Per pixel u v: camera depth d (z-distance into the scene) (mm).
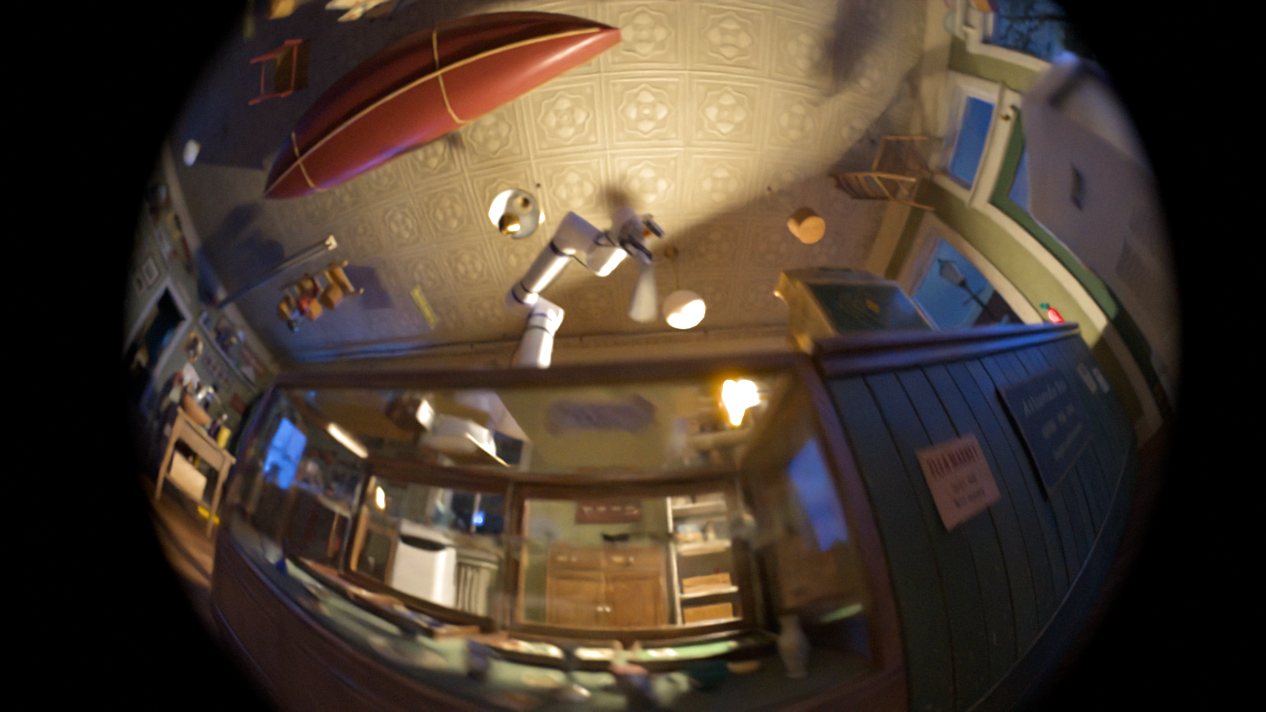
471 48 949
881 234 2610
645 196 2381
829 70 1540
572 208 2405
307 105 1018
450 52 929
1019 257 1095
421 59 900
